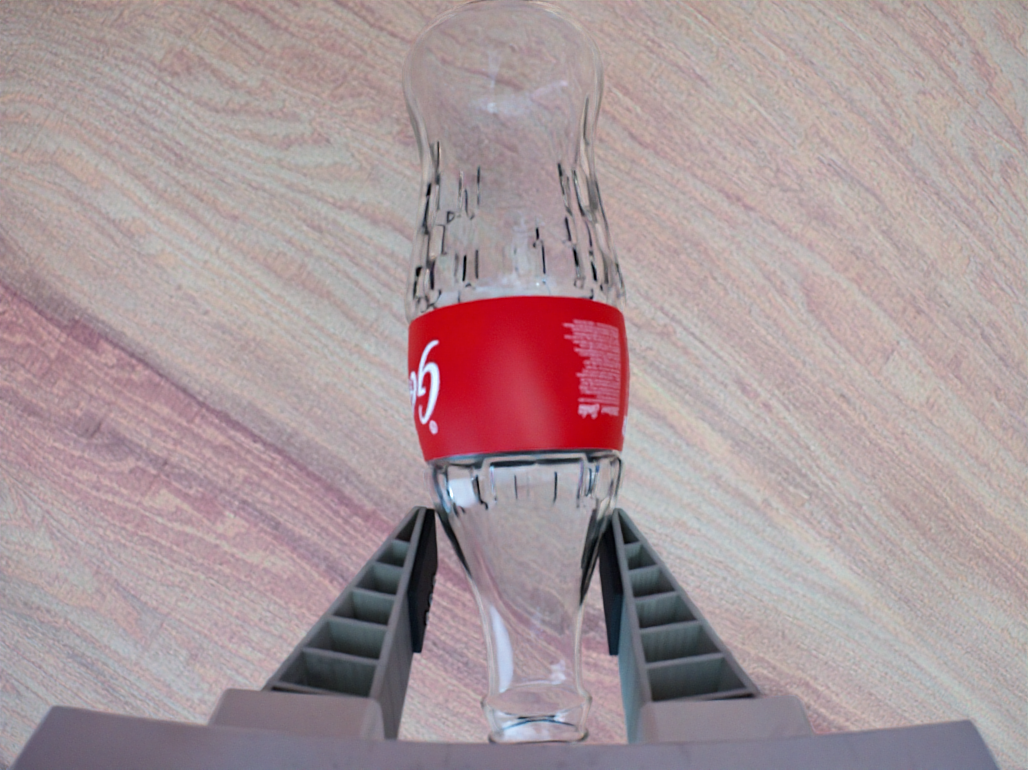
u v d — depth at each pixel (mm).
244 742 91
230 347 267
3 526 269
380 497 271
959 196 269
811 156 267
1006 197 270
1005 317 272
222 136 262
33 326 265
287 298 266
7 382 266
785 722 106
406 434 270
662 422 272
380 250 266
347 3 261
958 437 275
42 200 262
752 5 263
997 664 281
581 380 151
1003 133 268
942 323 272
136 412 268
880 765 86
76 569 271
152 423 268
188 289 265
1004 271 271
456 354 151
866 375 272
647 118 265
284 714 108
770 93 266
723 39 264
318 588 273
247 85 262
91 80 260
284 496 271
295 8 260
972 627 280
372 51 262
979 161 269
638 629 133
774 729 105
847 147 267
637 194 267
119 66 260
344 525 272
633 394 271
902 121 267
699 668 125
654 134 266
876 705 281
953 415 274
